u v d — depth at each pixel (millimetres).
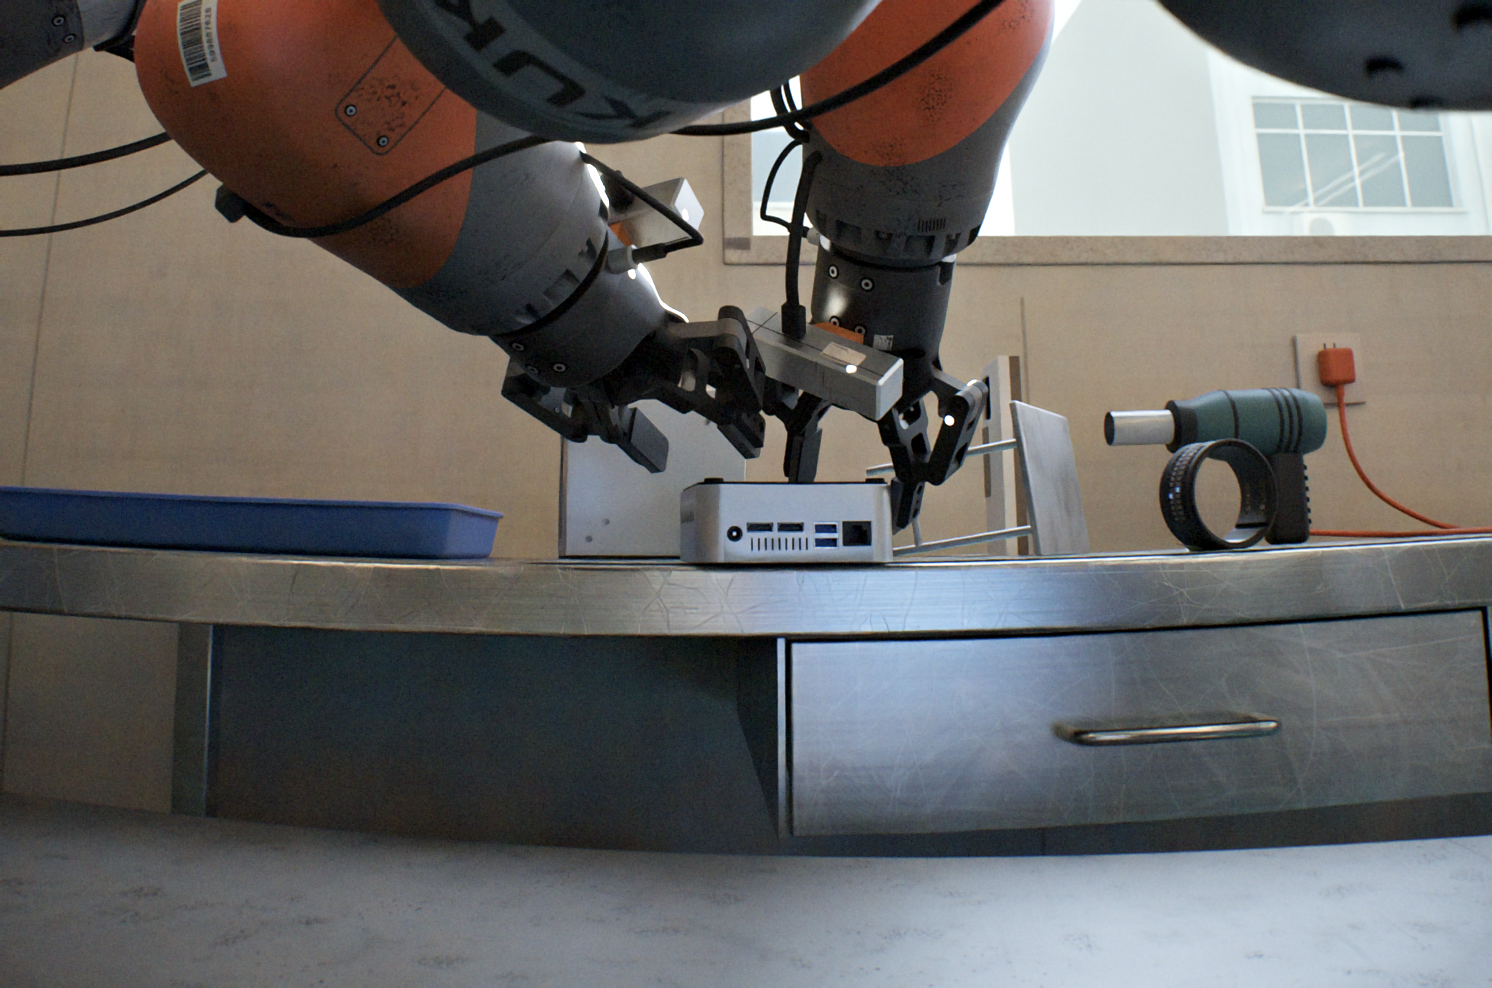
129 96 1454
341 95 412
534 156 483
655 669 1284
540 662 1285
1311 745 678
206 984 363
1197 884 481
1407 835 1230
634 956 413
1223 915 435
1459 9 133
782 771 677
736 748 1262
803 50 286
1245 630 697
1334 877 473
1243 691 687
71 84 1458
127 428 1347
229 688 1273
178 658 1198
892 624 661
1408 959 368
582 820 1241
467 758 1257
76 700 1265
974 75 573
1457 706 683
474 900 480
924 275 639
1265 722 648
